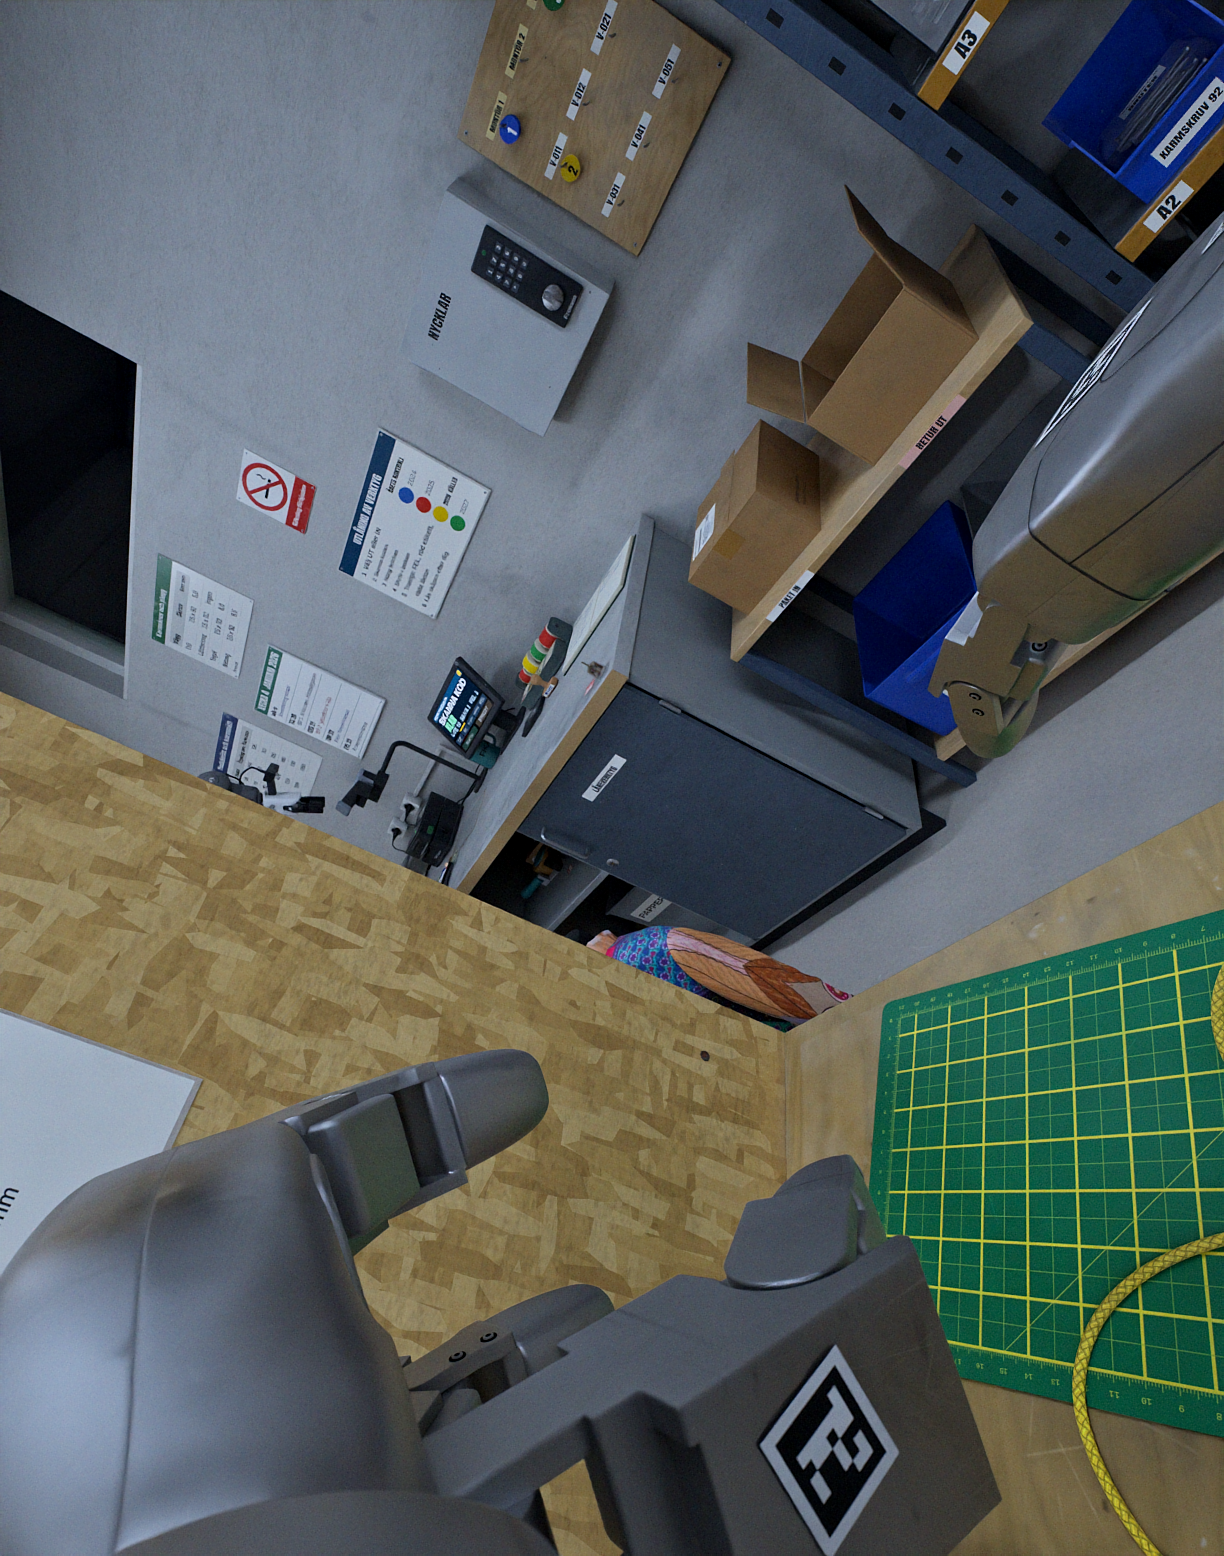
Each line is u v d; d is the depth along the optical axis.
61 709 3.006
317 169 1.592
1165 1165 0.349
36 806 0.484
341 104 1.508
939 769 1.820
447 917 0.566
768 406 1.400
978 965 0.490
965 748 1.903
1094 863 1.459
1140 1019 0.384
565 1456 0.070
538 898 2.677
